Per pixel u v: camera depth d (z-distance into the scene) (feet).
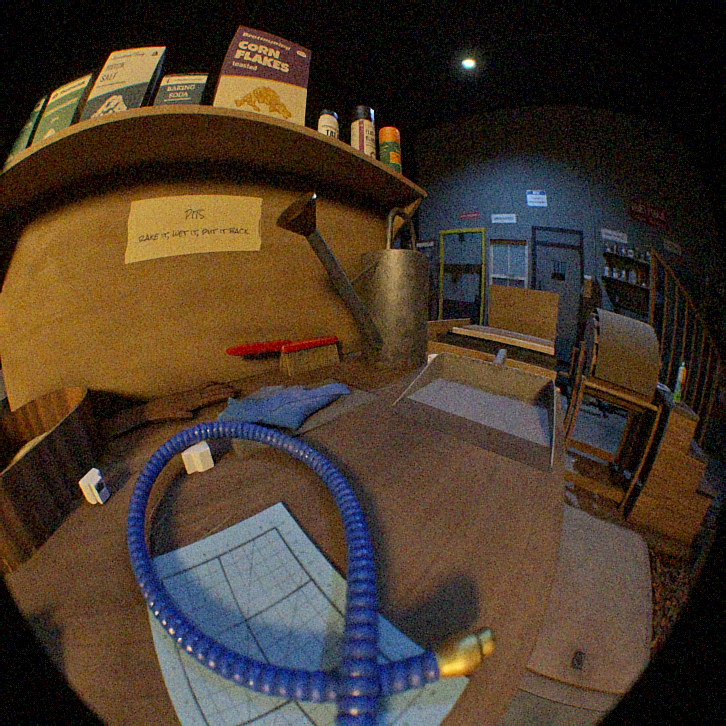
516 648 0.165
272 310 1.567
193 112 0.498
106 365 0.814
